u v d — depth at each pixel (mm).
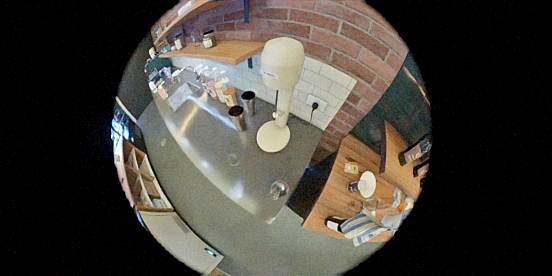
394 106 301
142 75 1413
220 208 1170
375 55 236
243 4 298
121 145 510
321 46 363
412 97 186
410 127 264
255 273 600
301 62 276
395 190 453
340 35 274
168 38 774
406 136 309
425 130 163
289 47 231
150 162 1316
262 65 285
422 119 169
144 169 1075
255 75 711
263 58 266
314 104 599
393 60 180
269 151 657
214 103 855
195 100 880
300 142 707
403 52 111
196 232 896
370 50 235
